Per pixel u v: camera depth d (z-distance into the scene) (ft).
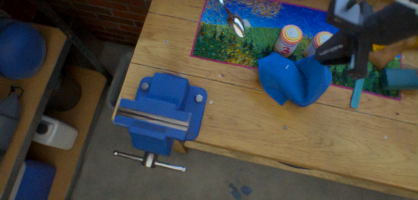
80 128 4.532
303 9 2.274
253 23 2.238
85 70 4.843
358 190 4.602
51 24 4.923
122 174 4.693
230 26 2.202
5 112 2.839
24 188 3.585
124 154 1.769
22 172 3.482
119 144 4.847
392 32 1.203
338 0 1.276
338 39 1.505
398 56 2.150
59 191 4.235
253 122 2.001
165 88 1.823
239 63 2.137
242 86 2.092
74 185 4.639
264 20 2.251
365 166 1.904
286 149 1.942
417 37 2.116
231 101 2.049
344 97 2.057
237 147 1.947
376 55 2.059
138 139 1.636
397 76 1.992
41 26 3.456
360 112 2.030
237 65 2.133
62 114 4.605
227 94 2.065
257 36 2.206
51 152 4.415
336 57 1.453
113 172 4.703
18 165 3.019
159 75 1.860
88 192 4.605
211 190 4.613
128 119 1.587
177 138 1.559
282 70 1.850
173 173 4.698
